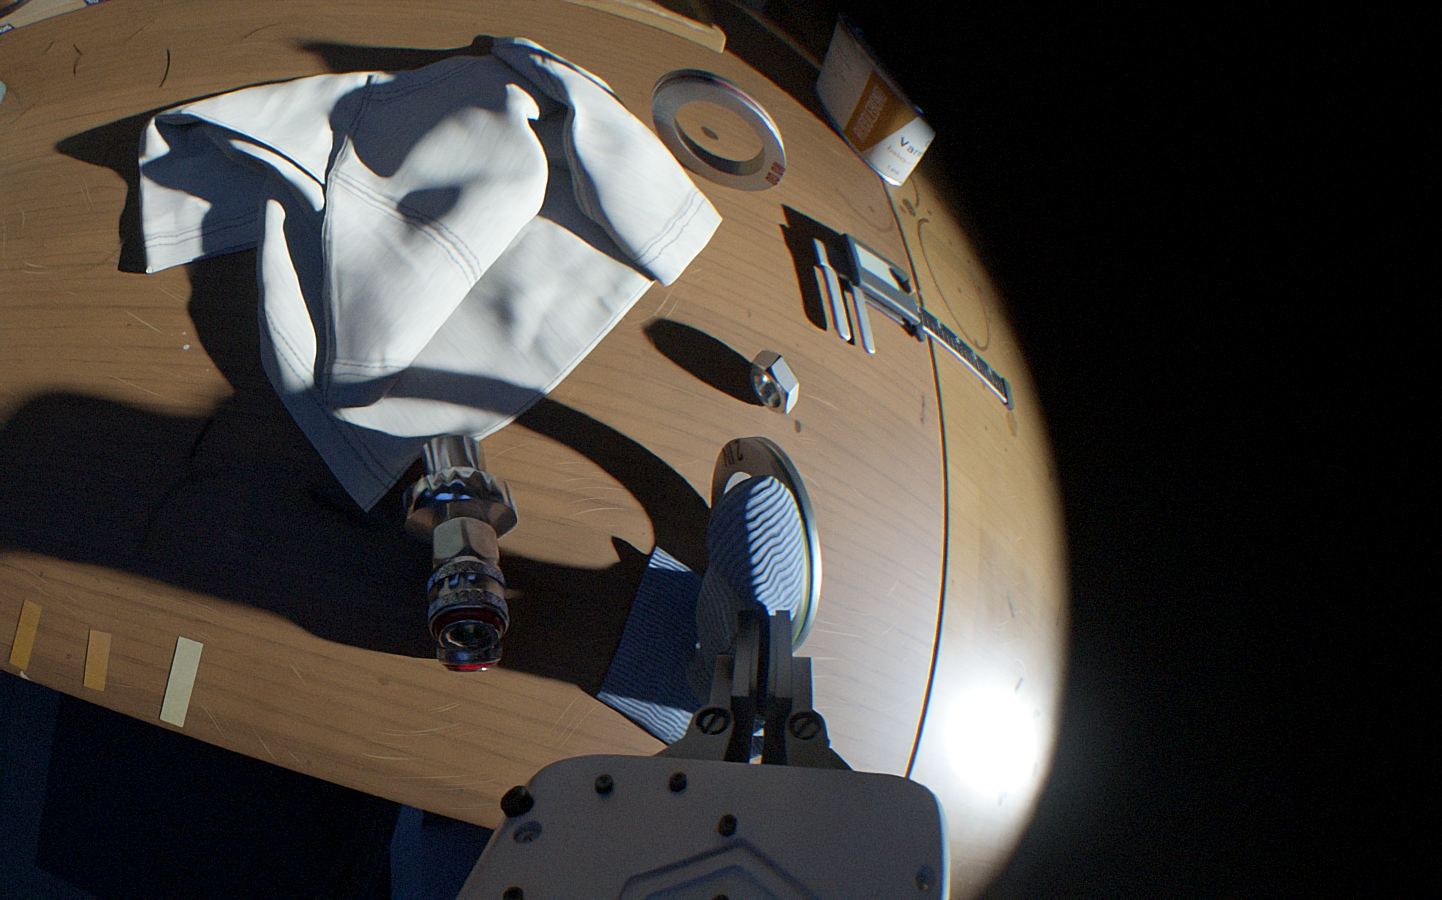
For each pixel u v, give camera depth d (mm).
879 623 128
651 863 68
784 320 142
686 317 172
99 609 312
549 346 204
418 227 212
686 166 150
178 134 261
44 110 313
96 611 313
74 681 322
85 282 305
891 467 115
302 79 226
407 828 913
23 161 321
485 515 194
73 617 319
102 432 306
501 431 223
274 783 1166
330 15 222
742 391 163
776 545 102
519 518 223
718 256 155
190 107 241
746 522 107
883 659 127
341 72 228
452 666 219
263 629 276
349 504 255
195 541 288
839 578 143
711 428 175
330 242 229
